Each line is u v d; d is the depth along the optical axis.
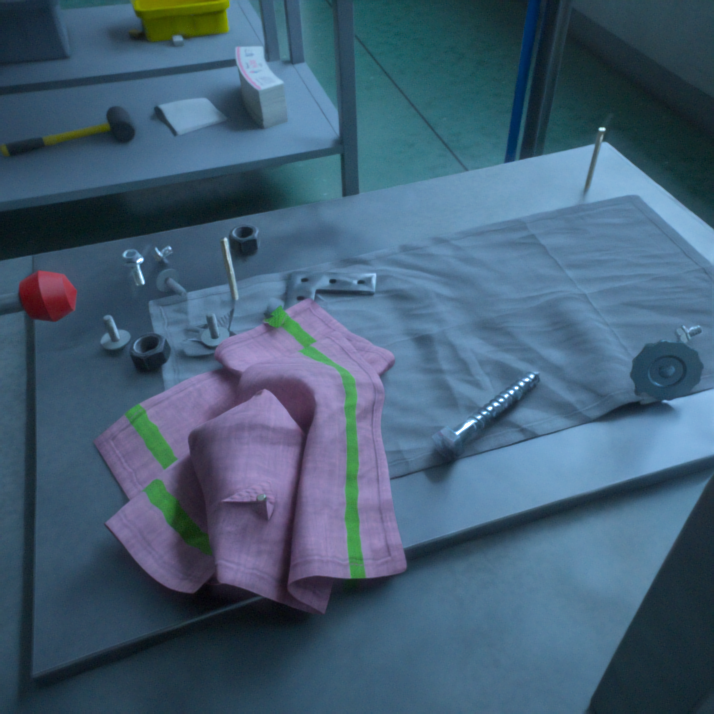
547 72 0.993
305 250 0.525
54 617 0.330
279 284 0.495
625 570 0.353
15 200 1.663
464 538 0.360
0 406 0.437
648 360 0.403
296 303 0.474
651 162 2.147
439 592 0.345
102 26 2.432
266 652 0.327
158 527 0.344
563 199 0.565
